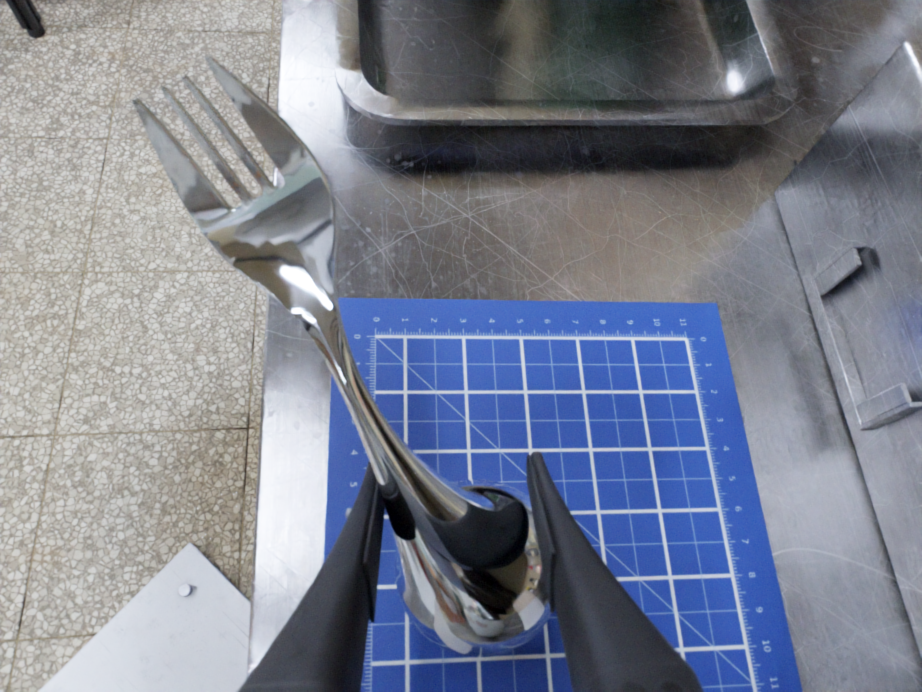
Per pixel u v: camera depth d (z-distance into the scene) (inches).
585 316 11.79
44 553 39.82
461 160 13.03
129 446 42.89
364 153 12.85
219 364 45.77
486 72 14.01
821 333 12.07
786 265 12.80
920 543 9.96
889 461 10.53
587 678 4.78
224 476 42.74
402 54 13.98
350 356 6.48
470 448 10.58
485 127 13.43
